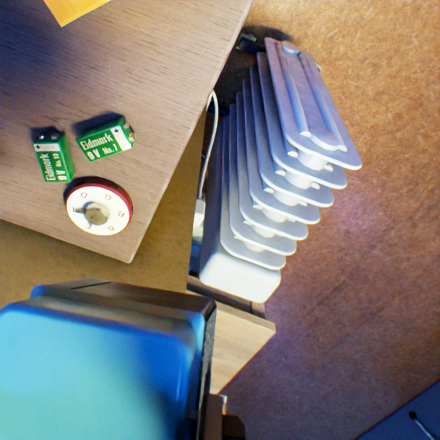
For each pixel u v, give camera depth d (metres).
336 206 1.401
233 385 2.018
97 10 0.317
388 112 1.208
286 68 0.867
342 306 1.644
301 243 1.504
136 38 0.324
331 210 1.412
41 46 0.338
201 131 0.763
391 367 1.798
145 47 0.327
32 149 0.392
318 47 1.137
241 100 1.082
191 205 0.584
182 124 0.358
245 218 0.702
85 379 0.126
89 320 0.132
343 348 1.774
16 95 0.364
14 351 0.132
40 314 0.134
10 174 0.411
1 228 0.444
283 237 0.753
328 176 0.652
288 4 1.090
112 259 0.462
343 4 1.073
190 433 0.129
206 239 0.829
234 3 0.302
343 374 1.866
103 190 0.391
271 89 0.874
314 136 0.636
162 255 0.492
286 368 1.896
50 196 0.420
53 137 0.367
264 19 1.117
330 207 1.406
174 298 0.182
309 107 0.751
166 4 0.308
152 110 0.355
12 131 0.384
